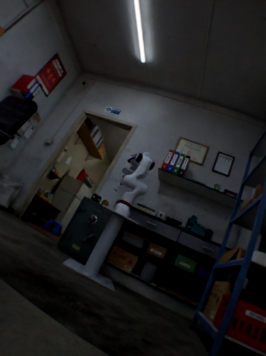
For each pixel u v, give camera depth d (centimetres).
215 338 86.6
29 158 339.8
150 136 326.2
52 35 309.3
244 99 299.0
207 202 273.2
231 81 283.7
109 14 273.3
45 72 329.3
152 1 232.6
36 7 263.2
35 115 325.1
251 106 303.1
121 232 251.8
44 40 300.4
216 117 326.5
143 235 264.2
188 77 315.1
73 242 226.2
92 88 388.6
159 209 277.8
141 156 217.5
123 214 180.0
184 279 236.7
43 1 268.1
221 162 293.0
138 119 342.9
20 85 281.6
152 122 336.9
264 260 104.3
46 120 370.1
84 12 285.7
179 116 335.6
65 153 468.2
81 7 279.6
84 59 379.7
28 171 329.3
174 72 319.0
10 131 168.1
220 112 328.5
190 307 191.3
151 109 348.4
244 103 305.2
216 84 301.3
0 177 295.2
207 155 301.0
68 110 372.6
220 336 85.1
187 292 230.4
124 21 274.5
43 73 326.5
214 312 117.8
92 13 282.2
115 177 304.9
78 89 392.9
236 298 90.8
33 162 335.2
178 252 250.4
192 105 342.0
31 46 285.0
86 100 376.9
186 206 274.8
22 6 245.3
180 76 320.6
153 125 334.2
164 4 230.0
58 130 355.9
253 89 276.3
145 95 363.5
